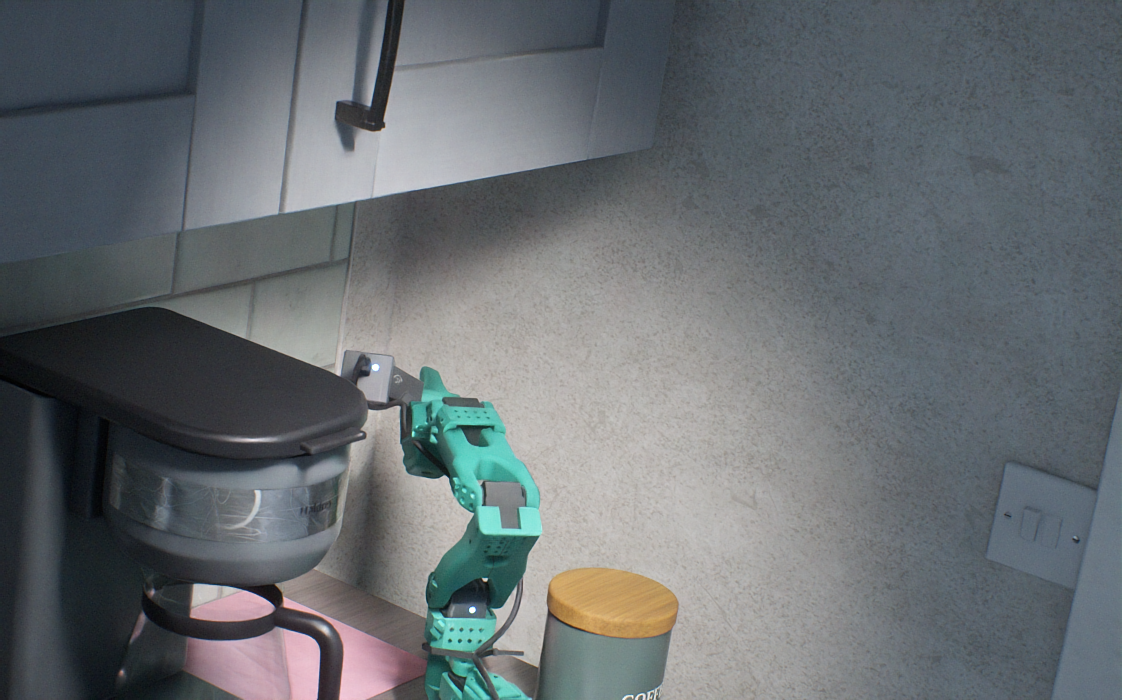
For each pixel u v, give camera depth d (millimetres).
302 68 1676
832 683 2168
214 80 1609
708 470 2205
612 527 2277
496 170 1892
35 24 1483
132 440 1779
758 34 2102
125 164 1565
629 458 2253
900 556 2108
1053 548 2010
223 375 1852
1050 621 2036
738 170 2136
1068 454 2002
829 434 2128
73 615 1908
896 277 2065
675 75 2156
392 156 1783
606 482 2272
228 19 1603
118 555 1930
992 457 2042
